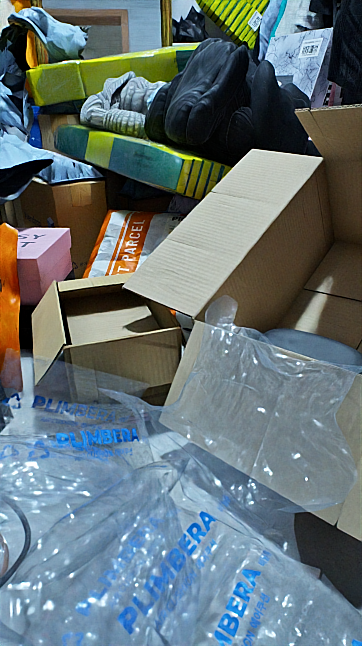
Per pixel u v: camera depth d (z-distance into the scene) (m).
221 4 1.693
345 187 0.672
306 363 0.414
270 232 0.594
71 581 0.381
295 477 0.392
